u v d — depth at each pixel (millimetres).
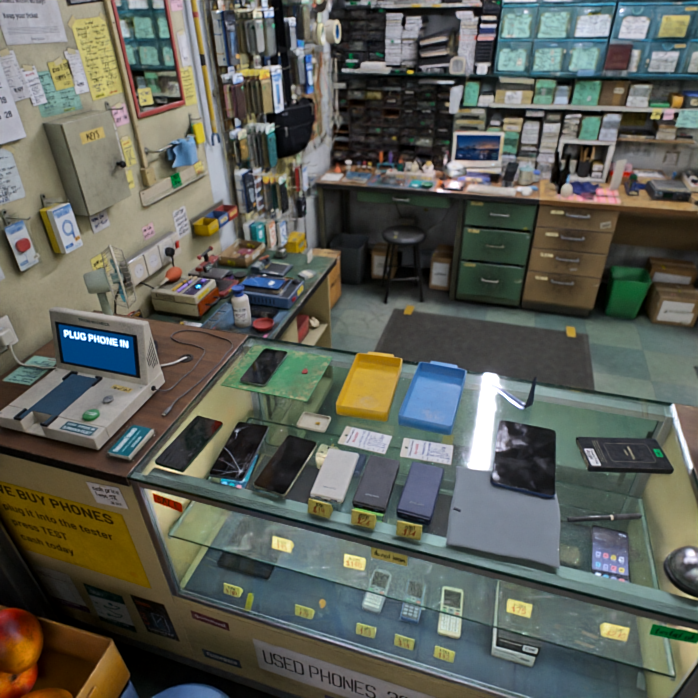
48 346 1530
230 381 1369
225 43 2104
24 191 1421
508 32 2981
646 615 865
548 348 3093
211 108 2135
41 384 1312
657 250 3608
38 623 1251
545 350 3077
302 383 1356
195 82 2073
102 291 1422
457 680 1164
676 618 842
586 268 3179
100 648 1270
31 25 1367
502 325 3318
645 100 2951
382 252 3788
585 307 3332
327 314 2565
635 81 3080
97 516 1248
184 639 1492
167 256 2010
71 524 1312
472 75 3108
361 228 4179
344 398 1301
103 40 1601
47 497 1272
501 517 1001
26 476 1247
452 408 1262
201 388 1352
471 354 3058
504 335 3222
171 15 1880
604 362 2974
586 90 3018
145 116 1811
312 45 3099
